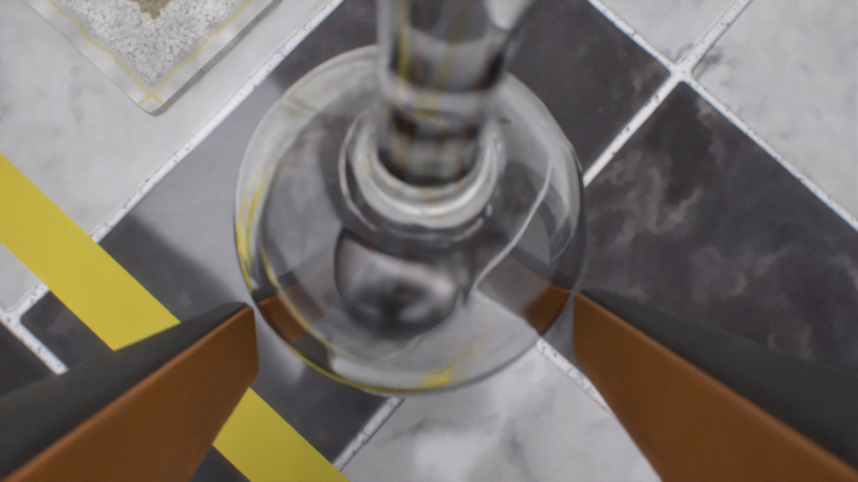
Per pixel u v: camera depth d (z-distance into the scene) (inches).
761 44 8.00
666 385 2.46
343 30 7.65
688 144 7.73
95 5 7.32
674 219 7.58
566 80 7.75
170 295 7.05
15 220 7.05
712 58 7.93
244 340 3.60
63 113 7.27
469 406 7.09
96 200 7.15
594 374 3.48
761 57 7.98
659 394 2.53
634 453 7.13
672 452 2.42
